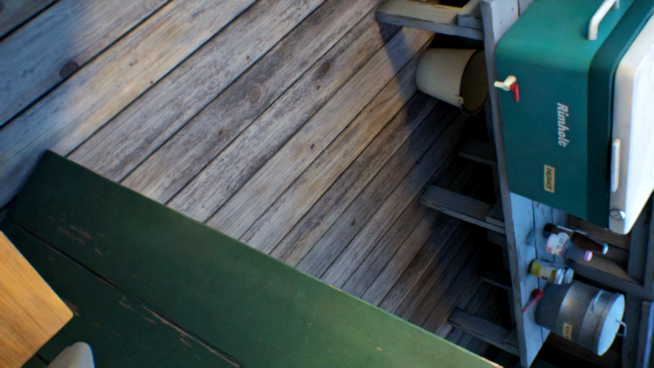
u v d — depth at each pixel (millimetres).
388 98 2300
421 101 2472
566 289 2810
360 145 2251
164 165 1634
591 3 1873
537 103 1890
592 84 1719
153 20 1494
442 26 1967
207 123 1702
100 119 1462
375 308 892
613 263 2959
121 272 1130
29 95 1324
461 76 2250
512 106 1961
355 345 883
